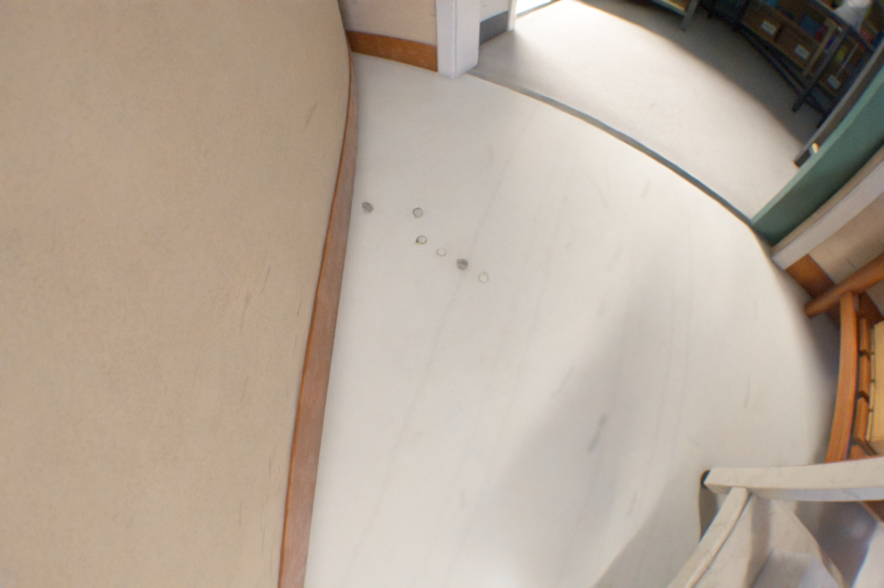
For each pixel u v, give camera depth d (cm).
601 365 57.0
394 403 54.8
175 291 21.4
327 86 53.8
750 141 88.0
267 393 36.7
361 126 81.8
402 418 53.8
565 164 75.8
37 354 8.3
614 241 67.2
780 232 62.8
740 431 50.3
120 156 13.6
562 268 64.5
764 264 65.9
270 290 37.6
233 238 29.3
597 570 42.4
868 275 36.7
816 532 36.3
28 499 5.1
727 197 74.4
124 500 13.3
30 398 7.3
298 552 40.2
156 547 14.9
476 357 57.8
